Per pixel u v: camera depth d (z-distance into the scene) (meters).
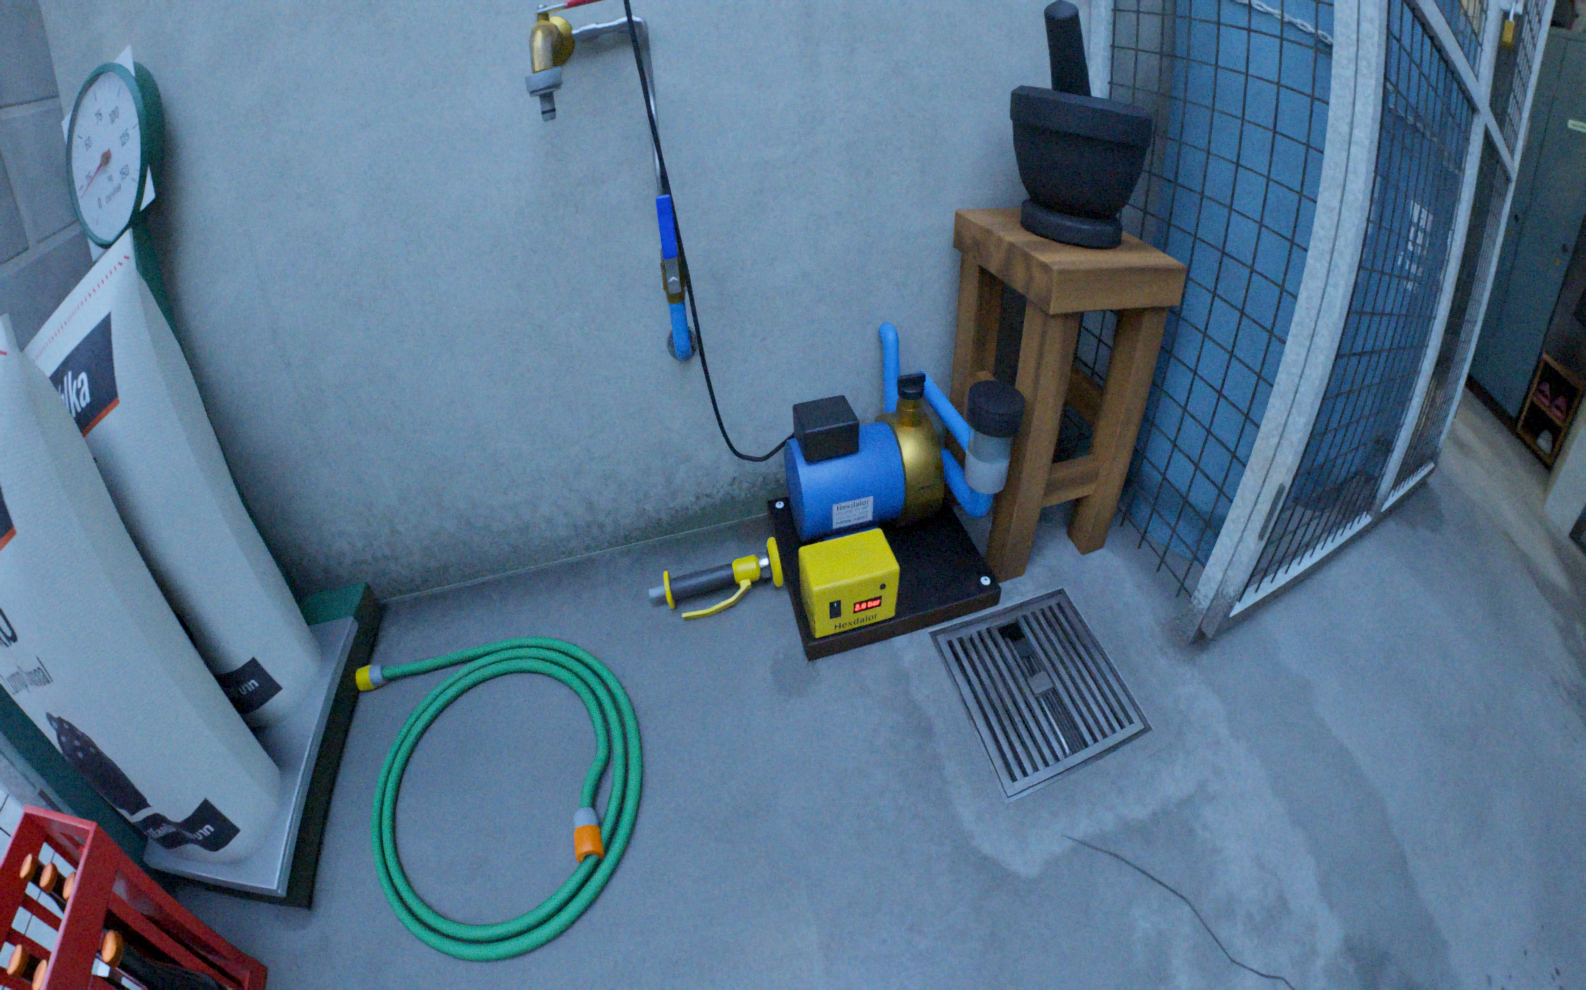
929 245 0.753
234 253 0.484
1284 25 0.341
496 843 0.555
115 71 0.201
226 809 0.381
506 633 0.789
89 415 0.260
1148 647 0.677
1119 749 0.580
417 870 0.520
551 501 0.833
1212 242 0.564
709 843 0.560
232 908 0.416
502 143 0.555
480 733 0.663
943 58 0.611
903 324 0.813
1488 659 0.434
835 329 0.794
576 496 0.840
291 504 0.702
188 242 0.438
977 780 0.584
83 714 0.208
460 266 0.617
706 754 0.639
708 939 0.485
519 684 0.721
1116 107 0.467
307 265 0.541
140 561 0.318
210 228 0.448
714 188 0.652
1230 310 0.571
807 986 0.448
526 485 0.807
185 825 0.327
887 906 0.497
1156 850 0.483
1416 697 0.476
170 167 0.368
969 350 0.771
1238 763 0.526
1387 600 0.626
